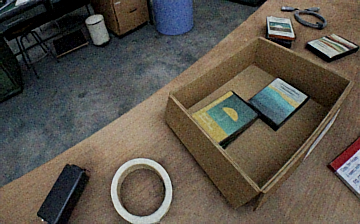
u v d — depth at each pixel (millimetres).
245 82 349
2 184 964
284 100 272
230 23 1814
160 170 244
